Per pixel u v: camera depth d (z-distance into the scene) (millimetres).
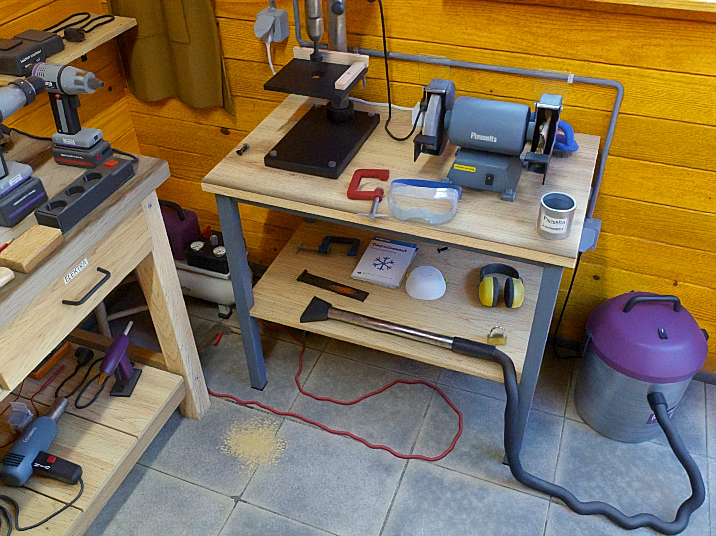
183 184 2431
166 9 1919
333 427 2003
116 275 1464
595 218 1896
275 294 1948
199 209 2487
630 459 1894
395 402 2071
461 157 1531
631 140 1719
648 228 1855
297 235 2170
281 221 2364
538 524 1747
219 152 2269
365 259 2047
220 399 2096
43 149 1582
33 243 1245
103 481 1630
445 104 1556
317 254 2090
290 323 1859
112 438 1727
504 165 1500
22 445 1623
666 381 1722
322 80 1568
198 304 2442
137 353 1964
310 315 1838
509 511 1778
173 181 2441
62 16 1934
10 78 1616
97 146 1504
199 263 2246
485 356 1708
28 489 1628
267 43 1855
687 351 1719
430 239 1494
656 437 1950
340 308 1895
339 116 1757
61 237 1284
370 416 2031
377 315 1870
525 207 1491
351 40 1834
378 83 1885
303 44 1876
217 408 2068
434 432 1981
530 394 1673
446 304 1899
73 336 2027
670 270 1911
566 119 1748
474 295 1926
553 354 2213
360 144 1700
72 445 1712
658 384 1744
